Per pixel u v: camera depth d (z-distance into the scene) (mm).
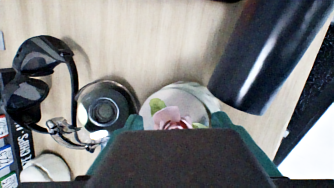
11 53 269
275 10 55
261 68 60
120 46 198
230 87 66
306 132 325
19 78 201
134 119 126
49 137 291
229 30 155
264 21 57
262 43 58
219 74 72
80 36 214
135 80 203
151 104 135
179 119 125
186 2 162
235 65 65
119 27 192
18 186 54
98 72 219
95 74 222
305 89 891
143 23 182
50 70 225
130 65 200
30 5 230
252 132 171
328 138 313
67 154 286
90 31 207
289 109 155
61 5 212
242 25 66
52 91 259
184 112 134
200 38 166
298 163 342
